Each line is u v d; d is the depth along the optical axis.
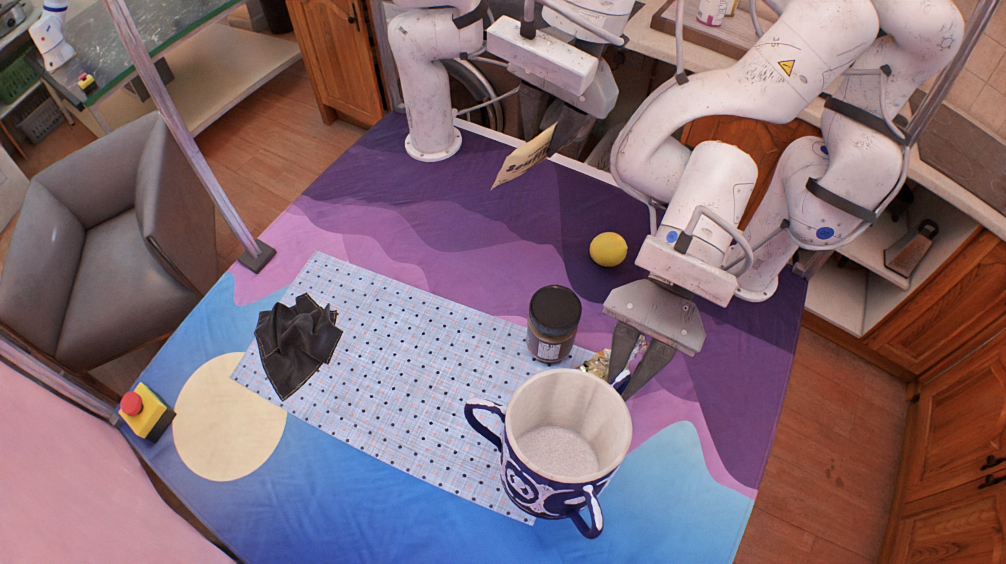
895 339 1.382
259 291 0.811
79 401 0.576
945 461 1.050
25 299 1.020
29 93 2.247
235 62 2.416
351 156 1.002
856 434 1.454
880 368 1.592
